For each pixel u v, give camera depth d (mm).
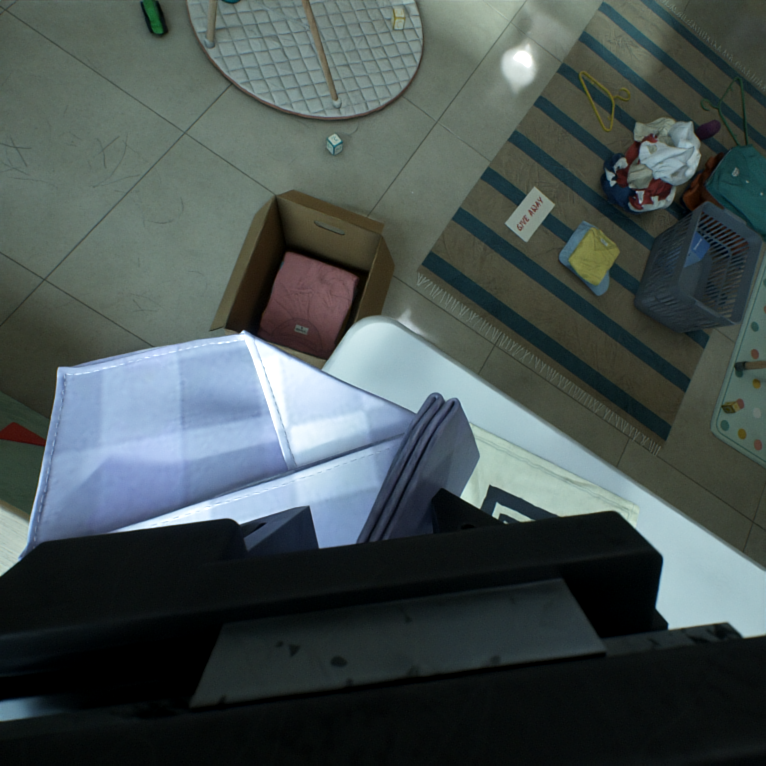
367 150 1186
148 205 1025
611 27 1478
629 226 1354
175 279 1012
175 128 1070
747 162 1311
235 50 1118
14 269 937
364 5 1234
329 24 1197
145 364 141
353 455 128
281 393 138
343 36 1201
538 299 1232
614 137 1399
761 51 1653
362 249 973
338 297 1013
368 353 325
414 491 81
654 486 1229
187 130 1077
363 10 1231
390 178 1189
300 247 1062
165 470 130
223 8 1129
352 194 1154
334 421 135
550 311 1235
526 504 334
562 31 1427
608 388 1240
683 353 1324
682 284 1363
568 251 1261
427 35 1296
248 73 1116
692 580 359
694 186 1363
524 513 332
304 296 991
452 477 105
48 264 954
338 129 1176
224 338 145
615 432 1228
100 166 1014
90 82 1039
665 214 1398
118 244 995
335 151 1143
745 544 1271
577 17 1454
